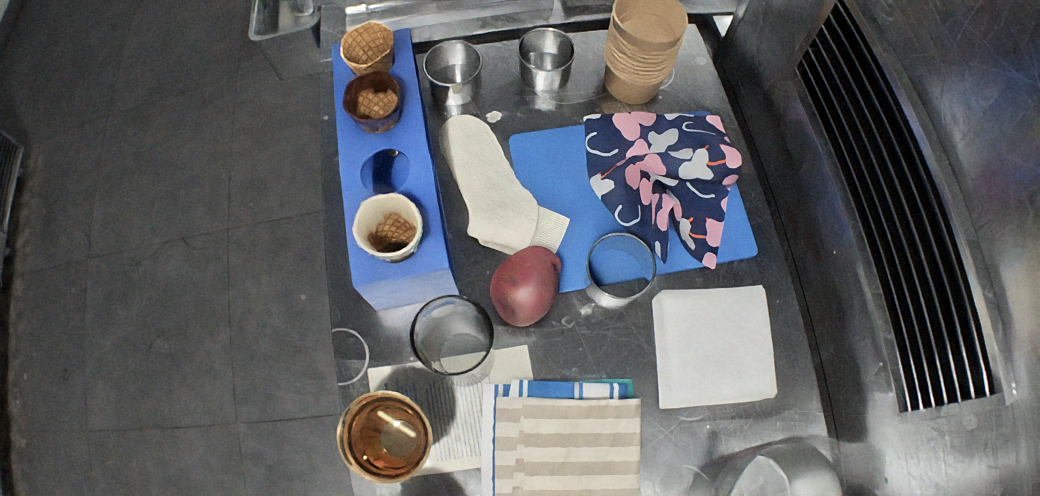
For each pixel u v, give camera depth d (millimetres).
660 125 714
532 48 754
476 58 727
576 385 605
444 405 610
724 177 645
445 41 716
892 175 455
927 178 415
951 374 402
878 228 504
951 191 374
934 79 379
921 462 446
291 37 818
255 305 1564
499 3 770
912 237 450
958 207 369
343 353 631
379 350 632
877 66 453
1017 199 307
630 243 633
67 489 1347
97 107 1836
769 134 715
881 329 498
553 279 597
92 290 1580
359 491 578
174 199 1685
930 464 430
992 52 301
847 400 599
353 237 565
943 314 412
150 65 1890
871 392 543
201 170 1719
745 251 661
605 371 621
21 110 1866
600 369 622
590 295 644
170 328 1539
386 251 597
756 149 761
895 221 467
